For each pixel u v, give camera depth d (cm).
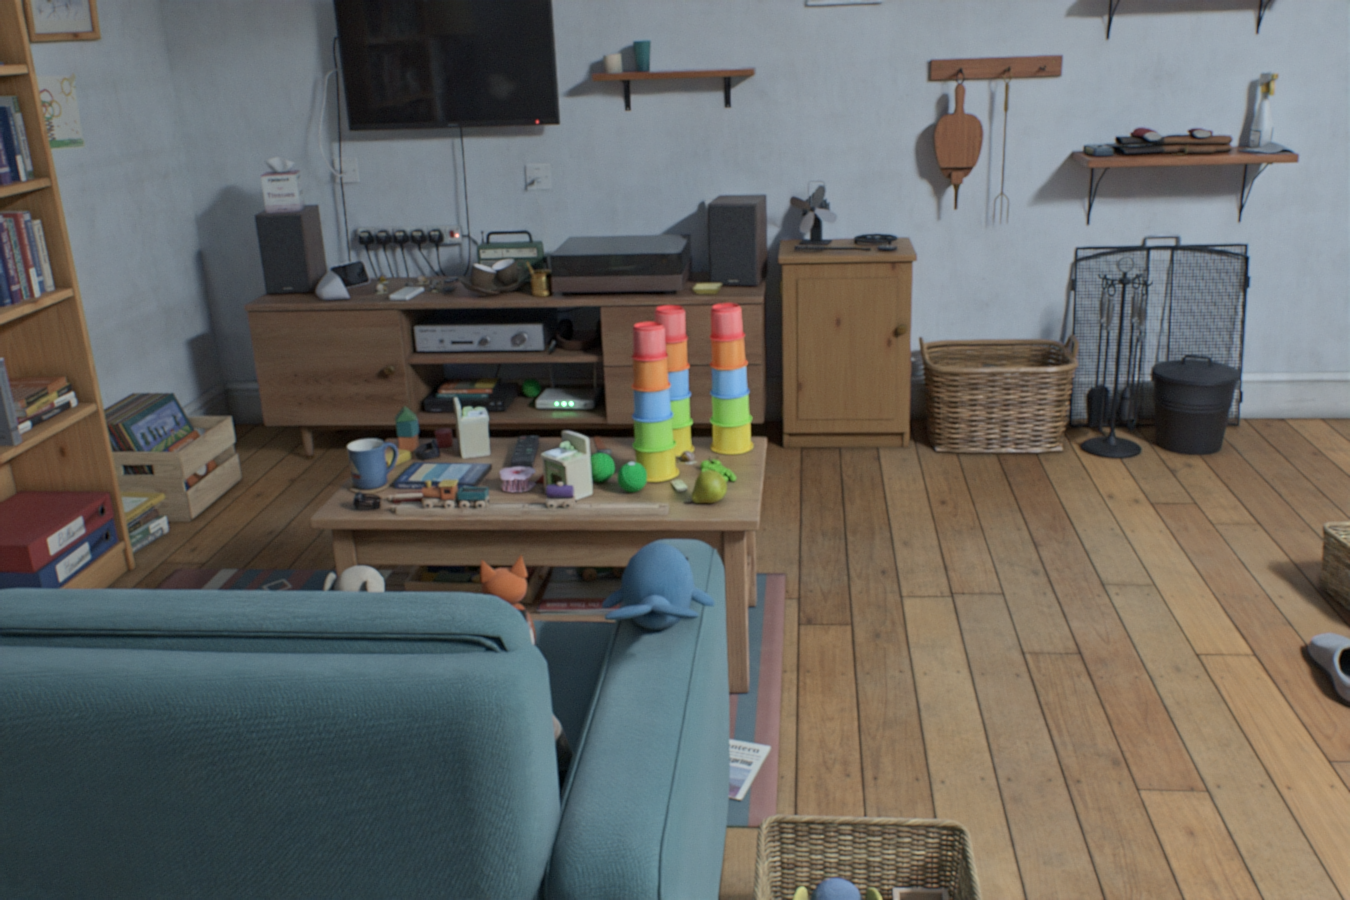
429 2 405.1
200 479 395.1
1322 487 370.4
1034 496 372.2
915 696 267.4
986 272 426.4
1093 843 218.8
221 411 462.4
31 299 306.8
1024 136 410.2
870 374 407.1
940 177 417.2
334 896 129.8
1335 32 390.7
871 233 425.7
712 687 174.7
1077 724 254.7
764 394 414.8
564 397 420.1
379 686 122.9
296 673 124.7
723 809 190.7
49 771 128.0
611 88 417.8
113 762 126.8
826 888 186.6
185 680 125.2
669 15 408.2
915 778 239.1
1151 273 421.2
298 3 418.4
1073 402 436.8
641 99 418.1
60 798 129.1
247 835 128.4
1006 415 402.6
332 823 126.7
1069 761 242.5
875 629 296.7
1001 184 416.1
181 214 437.3
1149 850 216.4
